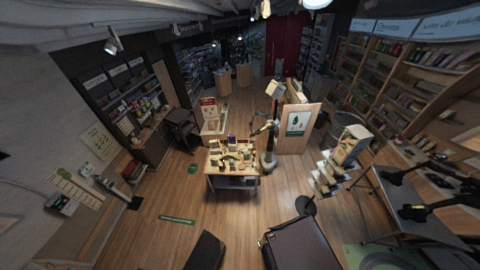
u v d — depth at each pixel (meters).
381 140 2.194
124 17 1.209
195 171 3.071
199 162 3.259
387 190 1.355
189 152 3.579
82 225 1.752
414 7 1.531
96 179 2.056
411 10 1.564
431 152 1.375
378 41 2.016
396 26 1.581
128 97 2.725
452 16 1.122
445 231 0.980
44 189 1.353
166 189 2.821
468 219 0.995
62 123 1.588
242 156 2.132
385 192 1.346
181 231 2.153
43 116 1.376
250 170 1.965
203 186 2.747
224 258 1.798
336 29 3.361
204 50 6.168
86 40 1.589
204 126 3.474
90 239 1.830
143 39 3.178
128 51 2.744
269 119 2.054
